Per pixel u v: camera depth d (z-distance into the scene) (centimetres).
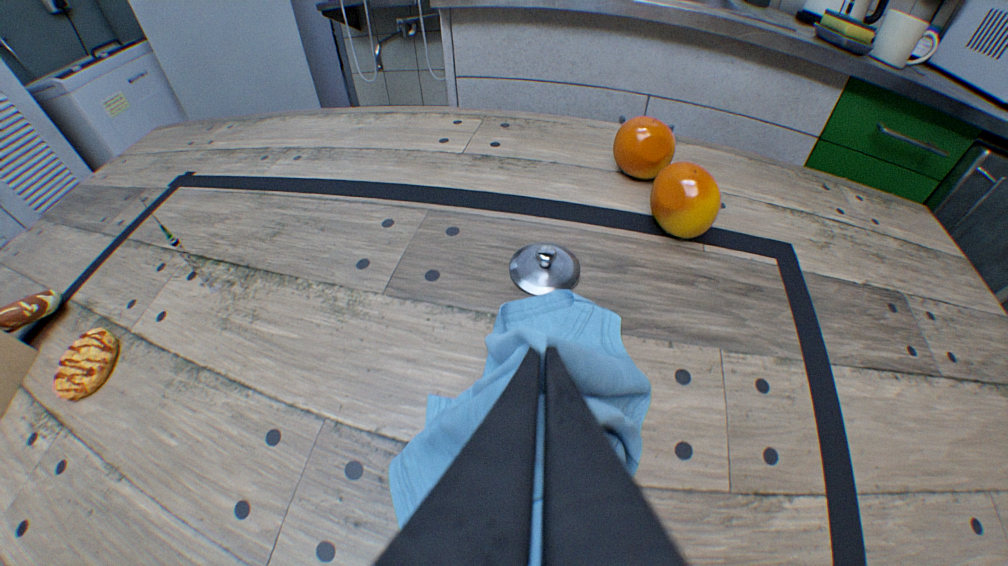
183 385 25.7
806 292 33.2
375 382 27.4
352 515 20.7
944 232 42.0
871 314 31.1
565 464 6.7
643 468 23.2
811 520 19.3
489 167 46.1
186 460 21.5
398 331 30.5
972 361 26.1
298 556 18.5
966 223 52.4
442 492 5.8
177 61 93.0
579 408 9.0
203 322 30.3
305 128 56.8
